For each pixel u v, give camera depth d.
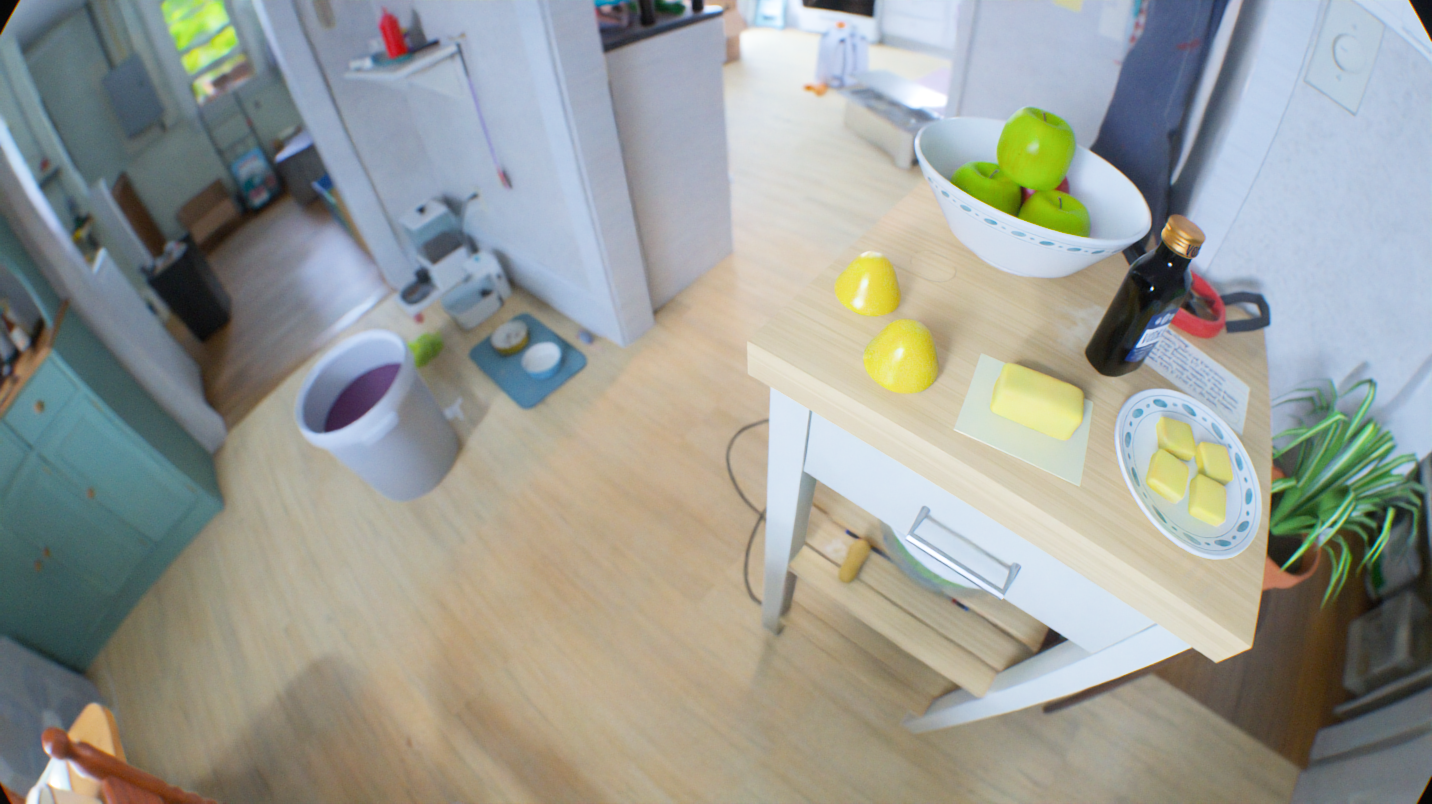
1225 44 0.390
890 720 0.964
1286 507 0.359
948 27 3.330
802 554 0.739
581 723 1.003
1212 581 0.248
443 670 1.076
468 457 1.456
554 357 1.664
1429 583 0.563
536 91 1.052
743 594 1.170
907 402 0.360
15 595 0.633
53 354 0.695
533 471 1.413
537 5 0.847
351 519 1.343
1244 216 0.369
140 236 2.031
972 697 0.634
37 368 0.658
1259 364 0.355
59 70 1.188
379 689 1.039
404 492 1.334
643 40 1.137
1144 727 0.838
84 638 0.913
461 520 1.329
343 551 1.278
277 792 0.836
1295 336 0.382
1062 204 0.391
